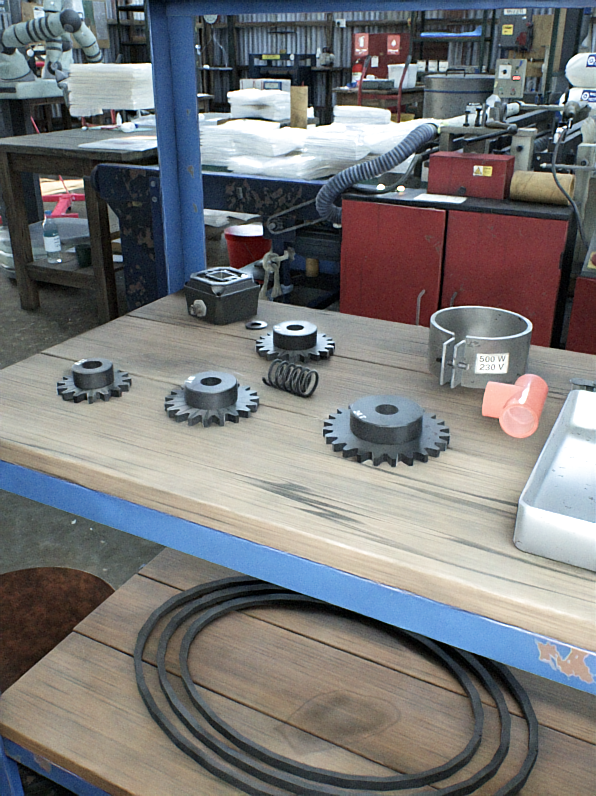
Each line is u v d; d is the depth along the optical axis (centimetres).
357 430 60.8
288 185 272.6
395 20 938.2
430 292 234.6
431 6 73.9
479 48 910.8
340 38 984.4
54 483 60.9
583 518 51.3
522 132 230.7
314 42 1002.3
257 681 86.7
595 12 841.7
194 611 96.7
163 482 56.0
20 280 376.1
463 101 566.3
